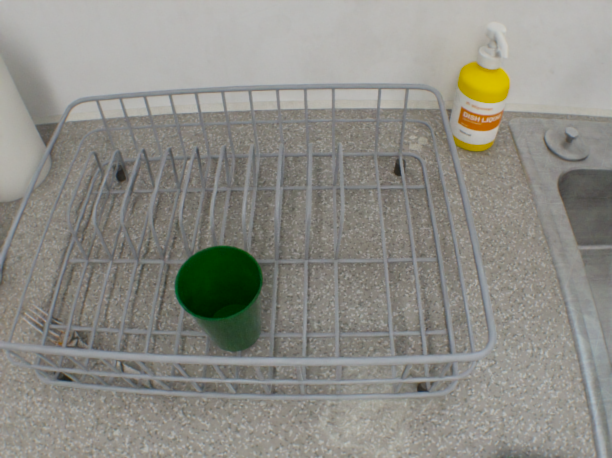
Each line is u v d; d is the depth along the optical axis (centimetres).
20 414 43.8
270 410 44.8
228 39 62.5
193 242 53.9
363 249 55.6
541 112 69.5
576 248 54.3
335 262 51.8
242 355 48.3
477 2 57.2
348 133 67.1
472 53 63.5
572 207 68.3
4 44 60.6
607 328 65.9
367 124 68.1
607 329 65.8
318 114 69.6
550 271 52.9
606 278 71.1
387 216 58.3
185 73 66.8
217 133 67.9
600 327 48.0
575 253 53.9
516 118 68.1
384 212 58.7
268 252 55.7
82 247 51.2
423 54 64.0
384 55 64.4
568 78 65.6
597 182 64.3
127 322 50.6
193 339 49.4
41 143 63.0
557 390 44.4
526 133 66.3
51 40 60.9
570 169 62.4
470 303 51.0
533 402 43.9
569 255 53.8
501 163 63.1
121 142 67.7
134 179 60.0
